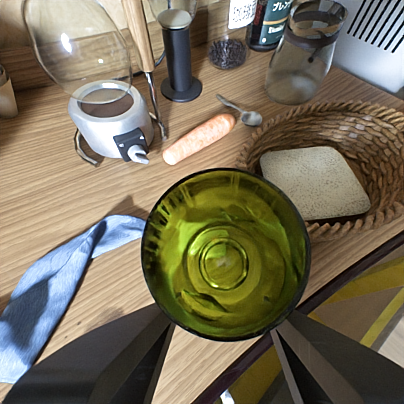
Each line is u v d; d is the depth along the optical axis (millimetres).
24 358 238
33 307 264
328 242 314
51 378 63
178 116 454
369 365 70
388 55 553
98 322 263
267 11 509
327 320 1038
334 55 637
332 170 323
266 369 825
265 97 485
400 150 327
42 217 332
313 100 476
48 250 307
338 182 312
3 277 291
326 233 240
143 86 501
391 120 331
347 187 308
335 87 496
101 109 352
